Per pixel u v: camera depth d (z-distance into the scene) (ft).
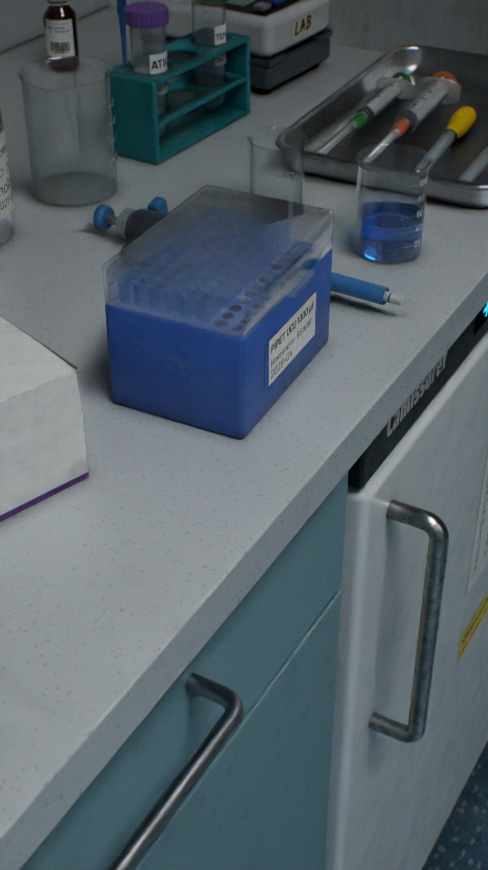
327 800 3.130
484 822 5.059
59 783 1.631
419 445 2.865
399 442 2.794
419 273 2.774
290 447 2.218
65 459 2.082
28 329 2.570
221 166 3.283
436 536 2.746
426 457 2.949
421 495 3.009
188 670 2.078
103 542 2.000
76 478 2.121
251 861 2.706
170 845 2.240
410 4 5.712
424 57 3.874
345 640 2.893
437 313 2.622
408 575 3.121
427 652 2.953
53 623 1.845
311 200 3.102
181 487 2.121
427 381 2.813
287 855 2.948
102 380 2.405
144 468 2.166
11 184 3.188
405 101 3.679
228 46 3.402
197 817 2.323
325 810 3.141
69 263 2.818
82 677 1.753
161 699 2.013
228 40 3.445
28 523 2.040
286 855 2.941
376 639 3.025
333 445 2.223
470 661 4.199
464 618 3.900
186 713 2.125
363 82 3.651
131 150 3.305
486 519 3.754
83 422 2.285
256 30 3.618
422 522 2.746
